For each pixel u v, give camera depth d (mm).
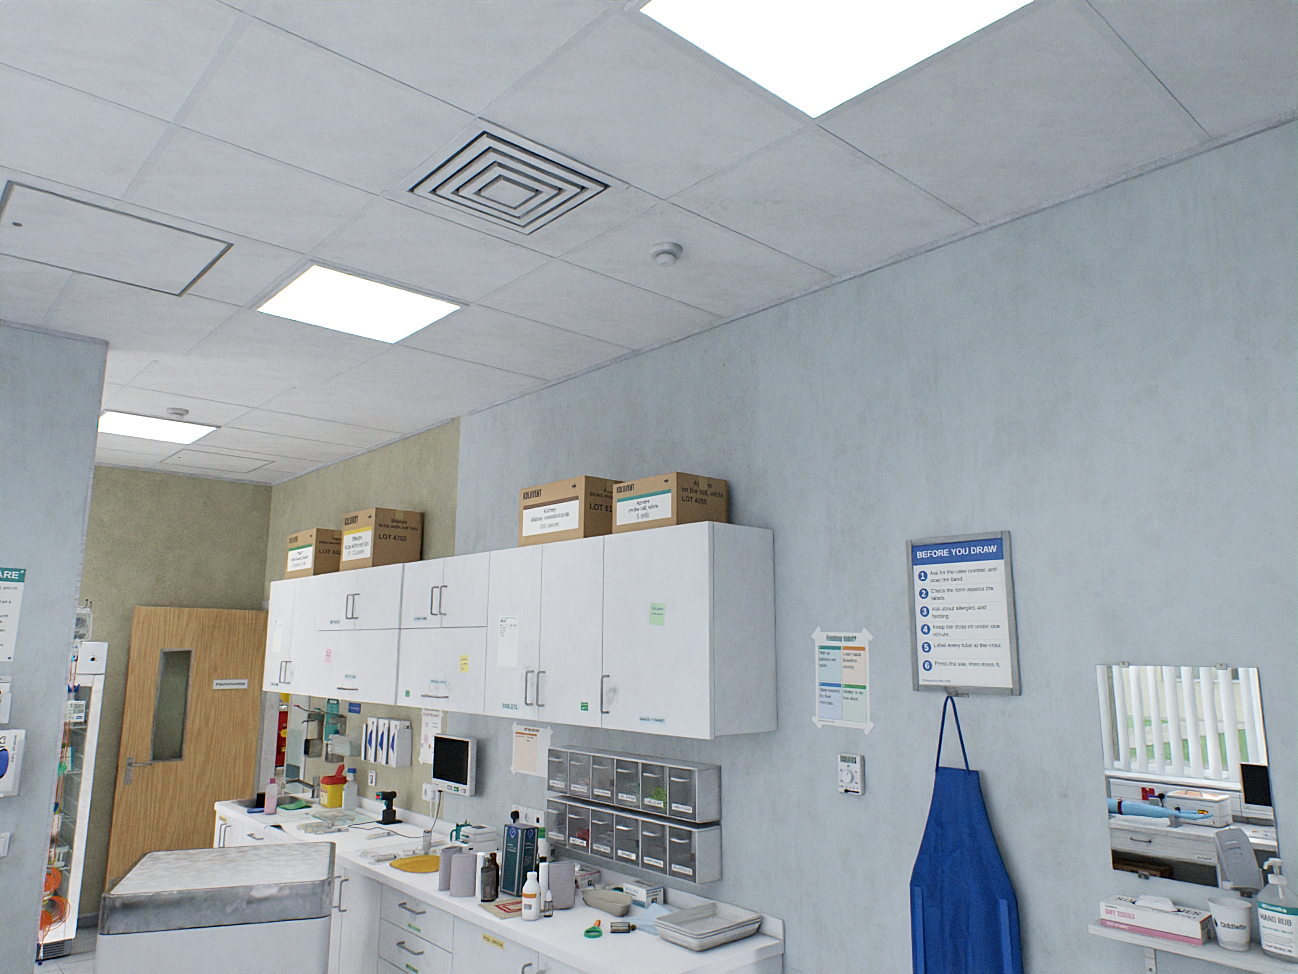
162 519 6583
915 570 2751
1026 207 2615
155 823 6153
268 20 1853
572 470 4155
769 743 3097
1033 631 2463
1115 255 2424
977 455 2652
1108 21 1842
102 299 3356
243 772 6594
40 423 3619
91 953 5442
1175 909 2062
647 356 3852
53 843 5834
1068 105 2126
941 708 2637
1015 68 1992
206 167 2424
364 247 2905
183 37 1906
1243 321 2176
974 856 2428
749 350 3403
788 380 3238
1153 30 1867
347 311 3435
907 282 2911
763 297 3301
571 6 1807
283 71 2017
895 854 2689
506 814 4205
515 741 4223
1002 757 2483
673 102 2123
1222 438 2178
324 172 2446
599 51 1943
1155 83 2038
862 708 2836
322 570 5548
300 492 6679
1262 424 2119
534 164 2373
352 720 5547
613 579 3314
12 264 3051
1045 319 2548
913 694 2710
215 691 6529
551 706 3500
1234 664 2101
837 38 1883
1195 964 2084
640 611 3180
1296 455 2061
